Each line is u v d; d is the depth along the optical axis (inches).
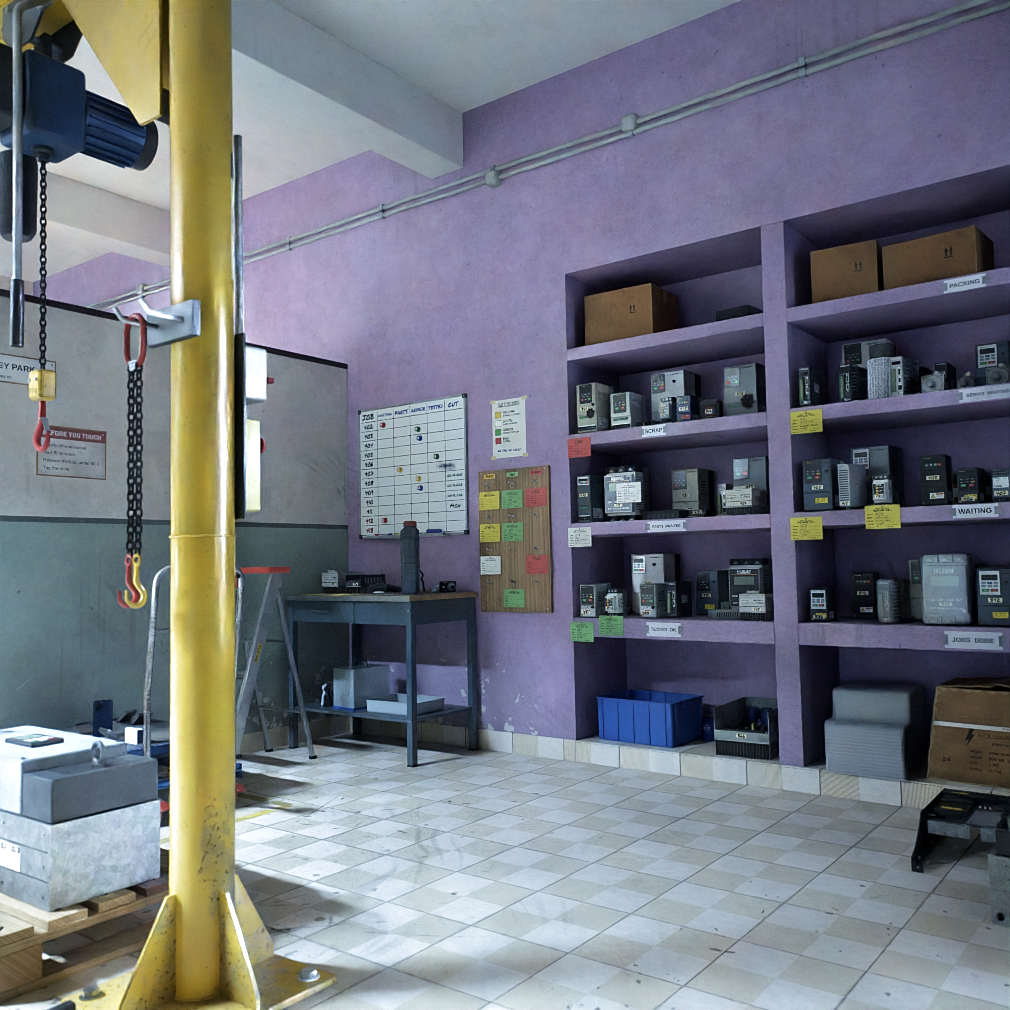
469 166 194.77
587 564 180.58
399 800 147.97
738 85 158.03
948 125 138.87
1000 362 143.65
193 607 81.52
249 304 237.61
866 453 155.28
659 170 167.70
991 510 133.53
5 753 95.85
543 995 80.68
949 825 113.12
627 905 101.18
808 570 154.86
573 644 175.26
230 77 86.90
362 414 210.75
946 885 105.92
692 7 161.07
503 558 184.94
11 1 109.83
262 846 125.27
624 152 172.23
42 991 83.90
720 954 88.36
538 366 182.34
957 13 138.75
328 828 133.09
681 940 91.71
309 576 203.27
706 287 182.78
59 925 86.09
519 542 182.69
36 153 104.70
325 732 204.40
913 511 139.84
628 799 145.80
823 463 148.28
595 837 126.13
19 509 154.76
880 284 149.71
